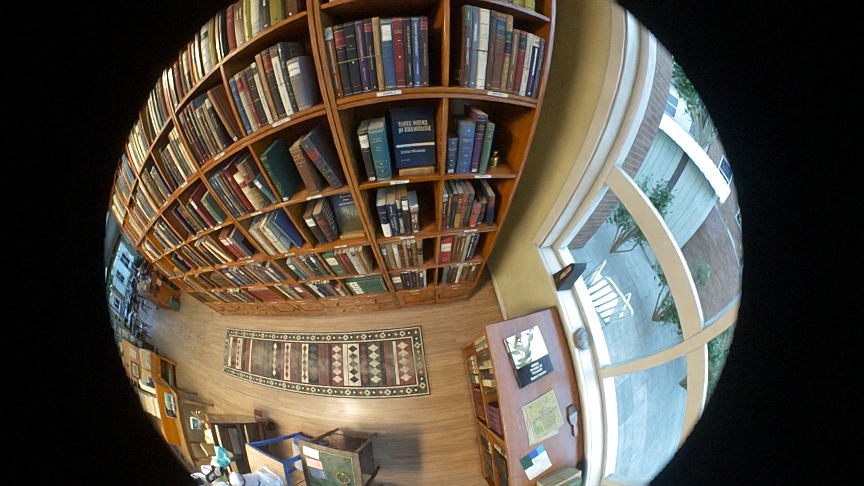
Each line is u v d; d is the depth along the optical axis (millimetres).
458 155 675
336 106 439
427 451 1166
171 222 486
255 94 304
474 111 552
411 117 626
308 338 1749
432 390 1507
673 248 301
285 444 1036
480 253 1362
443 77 417
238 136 398
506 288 1778
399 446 1196
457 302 1974
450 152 657
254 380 1395
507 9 196
